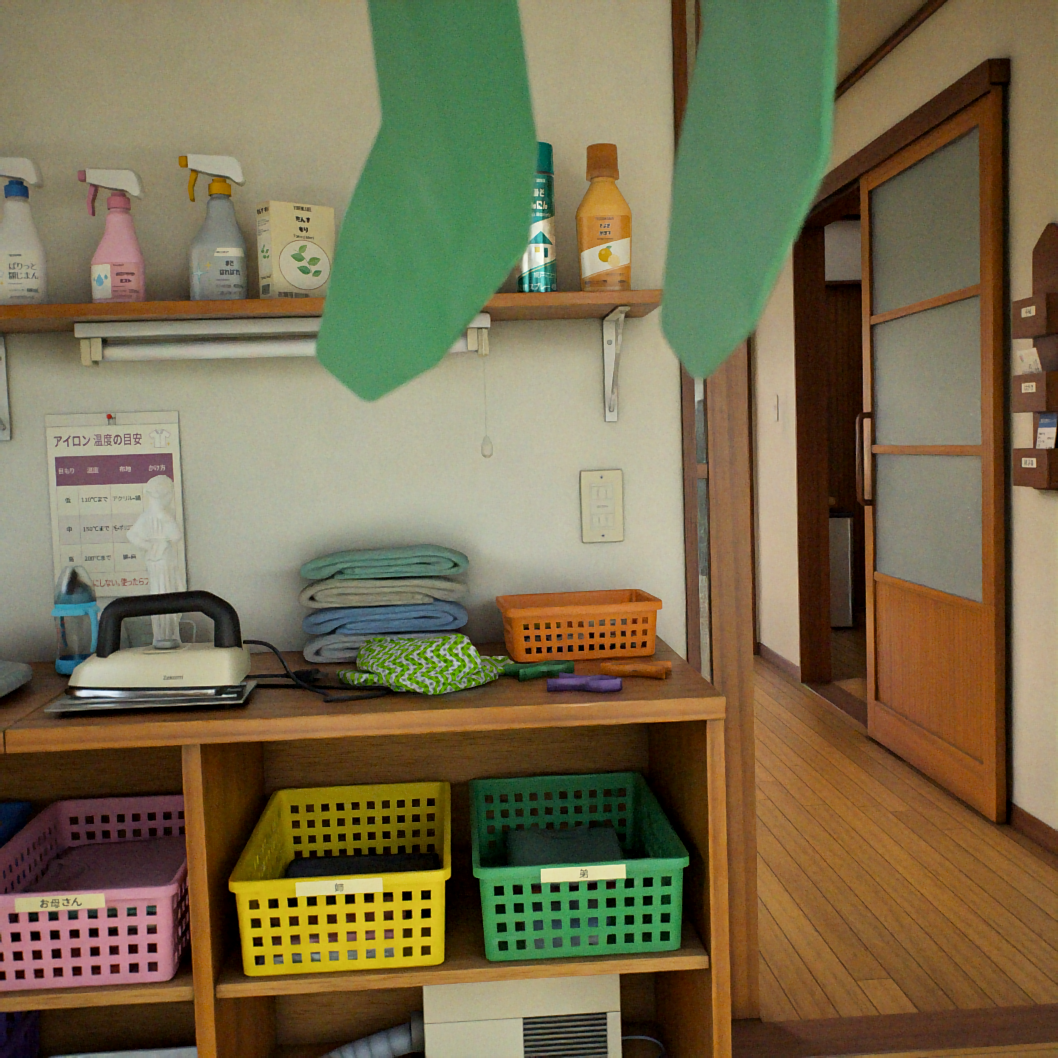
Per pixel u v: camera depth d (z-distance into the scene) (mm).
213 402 1976
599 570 2038
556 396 2014
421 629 1883
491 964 1588
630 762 2050
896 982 2392
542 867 1576
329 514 2001
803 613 5266
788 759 4057
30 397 1955
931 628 3739
